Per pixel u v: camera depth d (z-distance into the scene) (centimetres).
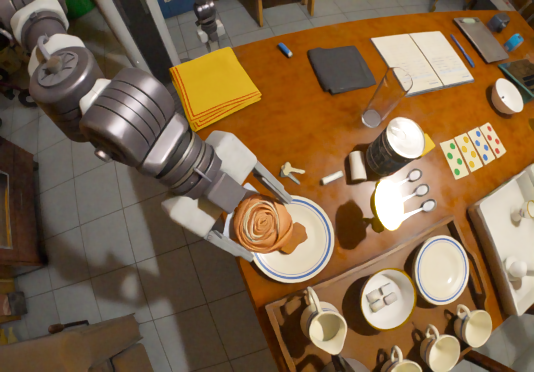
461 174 56.4
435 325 46.1
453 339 40.3
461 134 59.7
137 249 125.1
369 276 49.4
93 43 165.6
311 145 57.8
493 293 48.2
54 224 127.1
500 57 67.4
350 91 62.1
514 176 54.2
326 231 51.0
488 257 49.6
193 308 117.9
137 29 84.3
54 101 18.3
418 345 45.0
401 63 64.7
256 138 58.0
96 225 127.9
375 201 43.0
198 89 60.8
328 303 43.7
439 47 67.7
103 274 120.7
